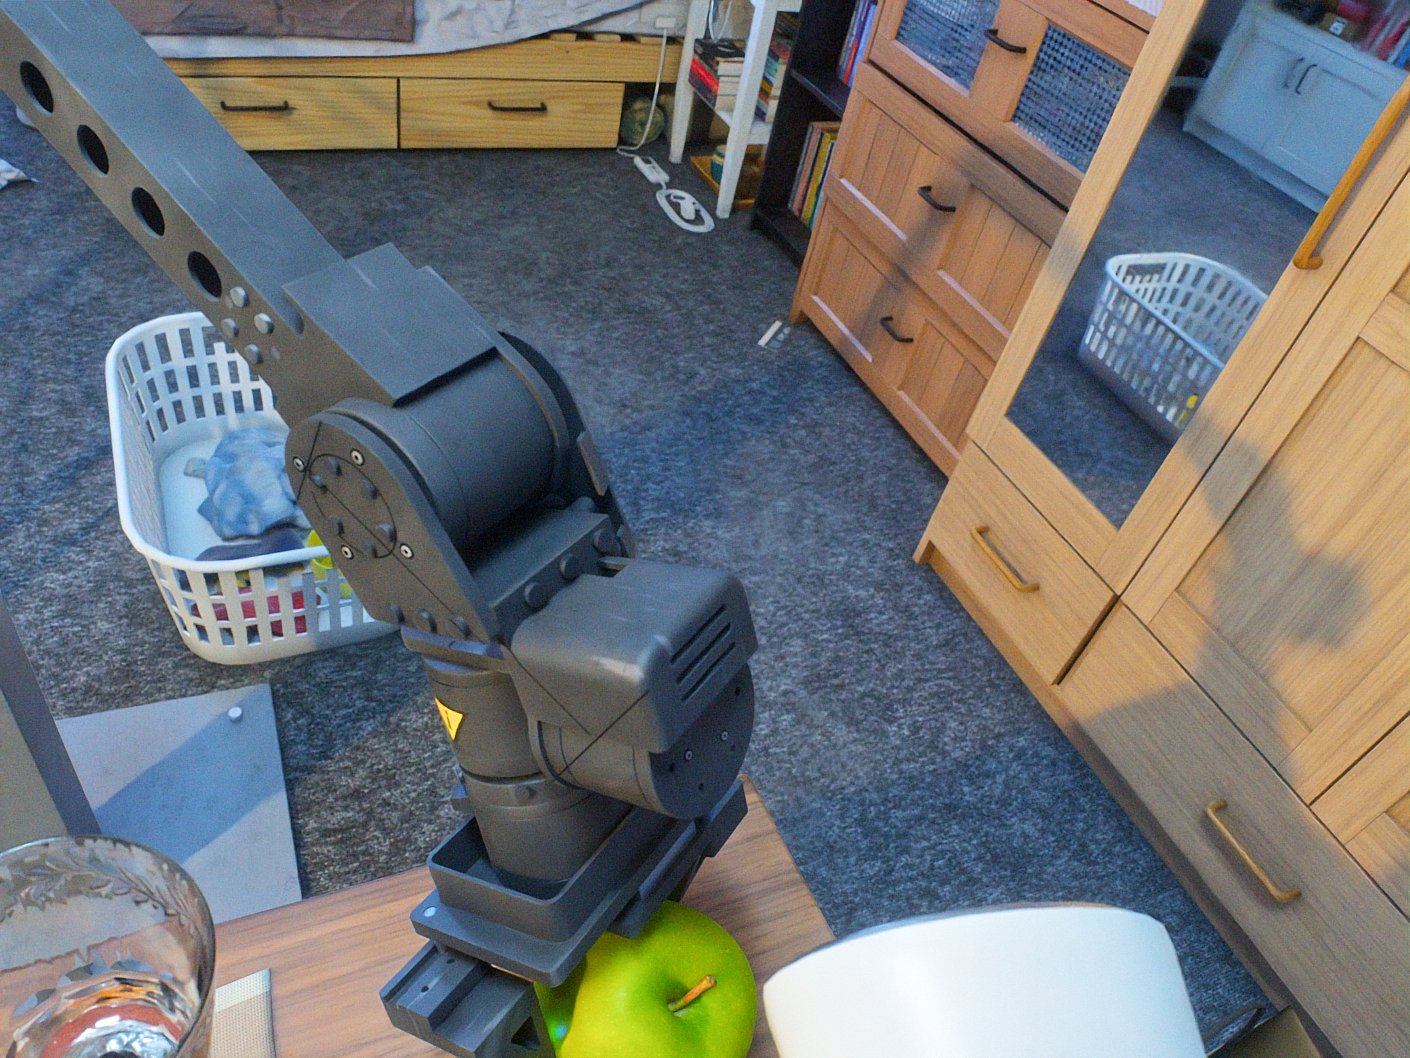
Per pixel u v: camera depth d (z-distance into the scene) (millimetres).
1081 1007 224
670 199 2899
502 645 305
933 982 225
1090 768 1659
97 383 1899
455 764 1452
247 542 1677
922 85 1953
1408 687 1126
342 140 2696
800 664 1707
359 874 1310
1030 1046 217
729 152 2739
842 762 1577
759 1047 466
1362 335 1111
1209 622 1365
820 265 2365
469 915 369
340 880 1300
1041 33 1676
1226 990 1409
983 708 1711
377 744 1453
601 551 333
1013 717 1709
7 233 2201
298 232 316
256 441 1708
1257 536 1279
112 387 1526
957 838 1515
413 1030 362
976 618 1856
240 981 444
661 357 2306
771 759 1556
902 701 1689
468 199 2680
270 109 2529
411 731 1478
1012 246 1791
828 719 1633
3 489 1668
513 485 316
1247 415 1257
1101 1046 219
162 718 1405
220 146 316
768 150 2697
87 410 1841
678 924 405
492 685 331
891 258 2089
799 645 1738
